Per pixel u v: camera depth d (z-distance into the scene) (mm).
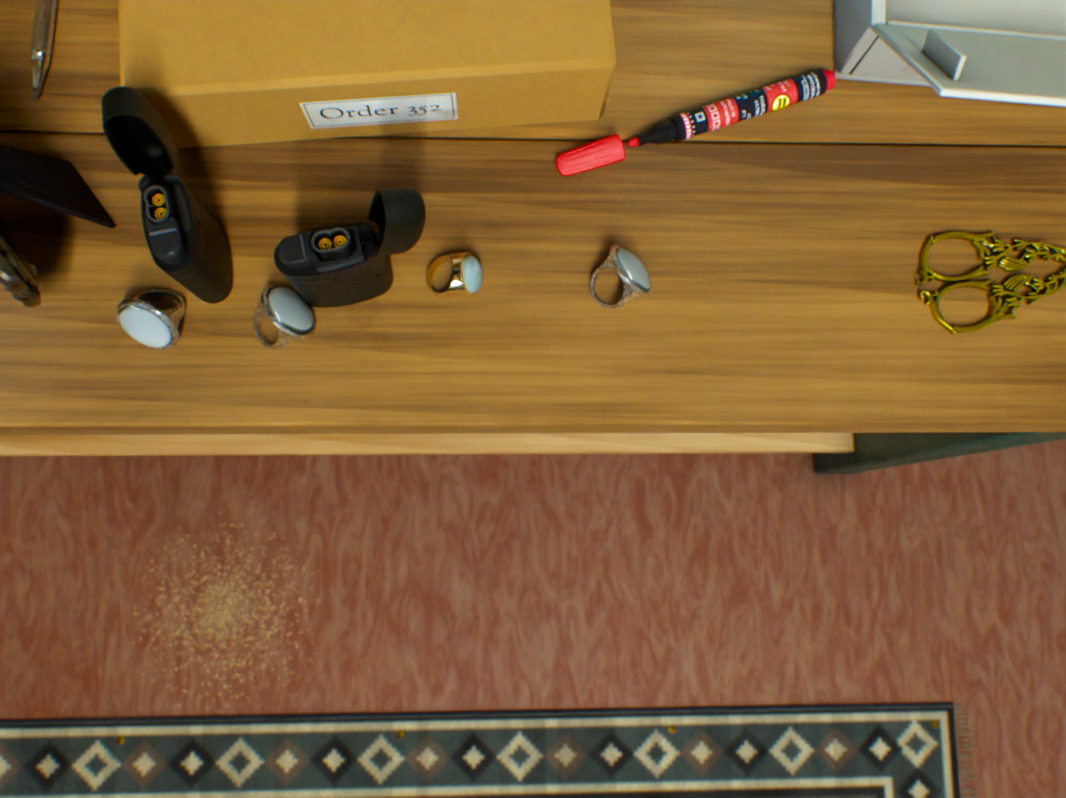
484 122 436
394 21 390
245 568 1279
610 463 1327
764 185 448
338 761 1242
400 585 1286
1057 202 454
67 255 425
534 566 1300
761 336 436
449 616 1283
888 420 433
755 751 1272
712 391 431
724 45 458
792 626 1305
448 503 1307
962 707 1298
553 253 437
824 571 1319
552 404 426
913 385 436
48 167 408
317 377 423
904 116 457
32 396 415
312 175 437
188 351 421
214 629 1265
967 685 1305
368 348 426
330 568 1285
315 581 1281
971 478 1351
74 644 1253
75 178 424
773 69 458
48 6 435
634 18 458
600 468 1326
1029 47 396
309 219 434
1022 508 1348
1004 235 450
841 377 435
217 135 423
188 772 1230
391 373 425
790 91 443
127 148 369
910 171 453
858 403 434
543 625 1288
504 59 390
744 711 1281
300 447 1150
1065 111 462
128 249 427
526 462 1322
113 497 1285
